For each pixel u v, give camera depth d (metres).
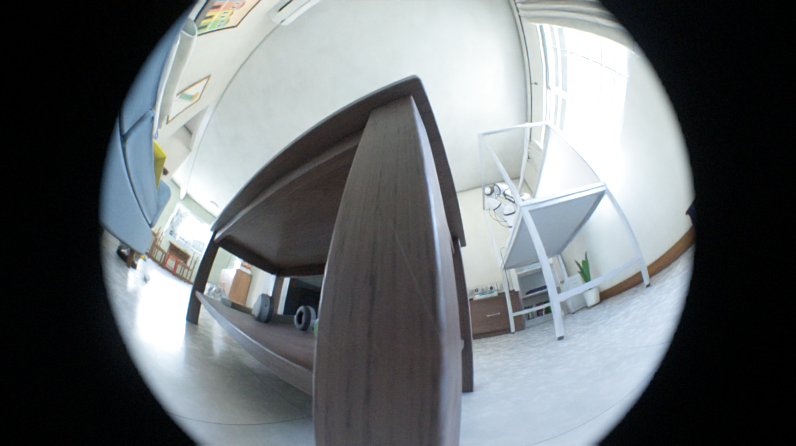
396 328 0.055
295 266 0.753
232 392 0.101
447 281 0.071
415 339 0.050
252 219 0.428
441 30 1.142
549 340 0.507
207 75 0.647
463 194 3.276
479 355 0.662
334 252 0.088
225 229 0.397
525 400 0.141
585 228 1.241
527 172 2.599
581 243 1.343
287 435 0.071
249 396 0.119
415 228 0.075
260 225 0.455
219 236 0.435
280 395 0.171
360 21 1.058
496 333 1.458
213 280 3.585
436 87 1.775
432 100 1.931
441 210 0.115
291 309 0.955
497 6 0.700
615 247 0.743
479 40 1.164
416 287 0.061
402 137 0.125
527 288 1.907
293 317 0.452
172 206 2.433
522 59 1.209
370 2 0.853
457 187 3.248
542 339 0.588
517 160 2.586
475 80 1.623
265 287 5.581
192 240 3.135
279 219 0.427
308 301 1.025
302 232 0.482
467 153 2.599
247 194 0.338
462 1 0.766
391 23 1.101
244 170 2.721
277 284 0.755
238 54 0.825
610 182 0.730
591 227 1.125
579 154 0.800
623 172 0.538
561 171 1.150
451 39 1.223
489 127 2.166
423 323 0.052
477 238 2.692
